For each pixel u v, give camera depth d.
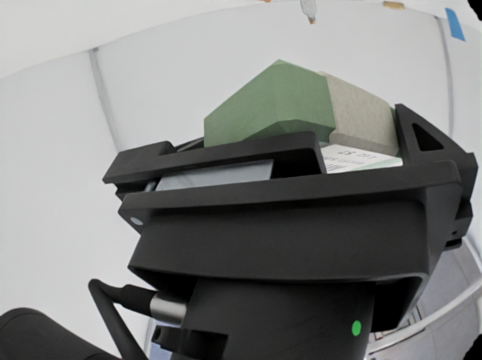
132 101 1.027
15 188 0.501
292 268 0.058
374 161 0.119
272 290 0.060
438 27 0.797
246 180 0.081
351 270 0.051
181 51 0.943
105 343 0.691
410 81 0.953
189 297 0.081
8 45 0.239
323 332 0.052
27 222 0.526
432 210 0.055
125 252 1.014
